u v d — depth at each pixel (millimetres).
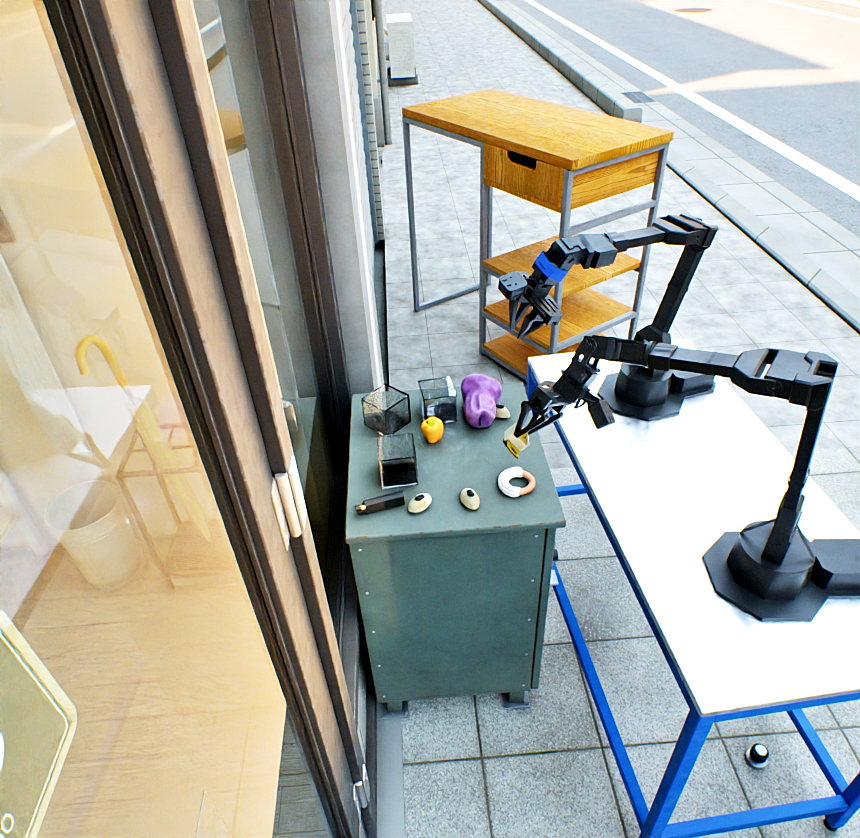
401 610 1424
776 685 1053
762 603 1164
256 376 698
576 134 2378
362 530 1269
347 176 1348
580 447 1529
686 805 1524
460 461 1413
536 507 1295
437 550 1309
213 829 542
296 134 1245
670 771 1181
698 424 1575
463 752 1642
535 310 1379
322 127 1286
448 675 1597
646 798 1539
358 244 1489
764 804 1518
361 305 1533
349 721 1172
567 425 1595
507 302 2936
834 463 2395
